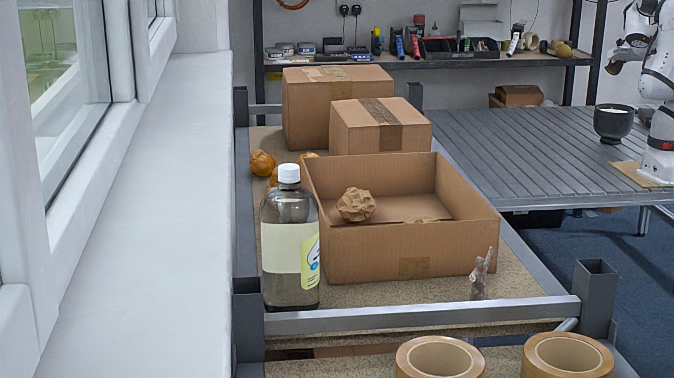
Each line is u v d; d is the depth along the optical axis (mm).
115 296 698
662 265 3771
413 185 1563
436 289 1200
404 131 1587
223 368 591
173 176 1007
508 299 1063
